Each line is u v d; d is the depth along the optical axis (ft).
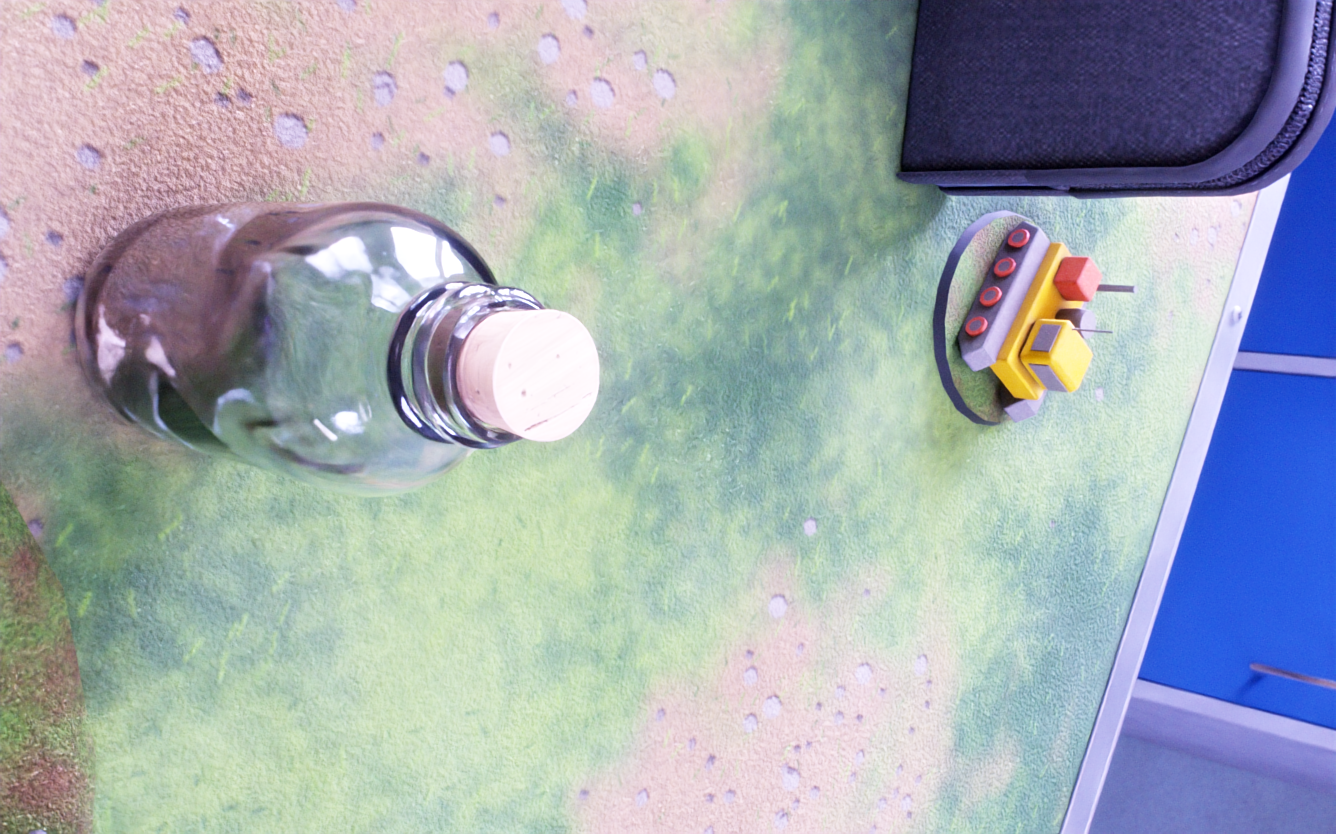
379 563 0.880
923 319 1.214
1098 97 1.026
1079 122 1.037
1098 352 1.409
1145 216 1.440
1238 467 5.055
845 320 1.147
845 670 1.199
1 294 0.711
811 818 1.192
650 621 1.040
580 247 0.957
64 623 0.749
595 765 1.020
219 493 0.803
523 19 0.904
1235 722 4.711
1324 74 0.970
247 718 0.831
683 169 1.011
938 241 1.216
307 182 0.817
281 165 0.805
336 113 0.824
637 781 1.050
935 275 1.219
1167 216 1.469
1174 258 1.488
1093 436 1.420
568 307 0.956
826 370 1.138
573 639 0.993
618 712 1.029
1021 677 1.383
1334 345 4.987
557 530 0.972
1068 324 1.203
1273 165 0.999
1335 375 4.940
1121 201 1.406
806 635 1.160
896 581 1.232
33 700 0.733
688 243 1.022
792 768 1.167
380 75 0.841
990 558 1.324
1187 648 4.925
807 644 1.162
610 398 0.990
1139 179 1.008
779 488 1.117
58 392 0.736
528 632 0.965
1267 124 0.939
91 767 0.768
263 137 0.796
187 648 0.801
